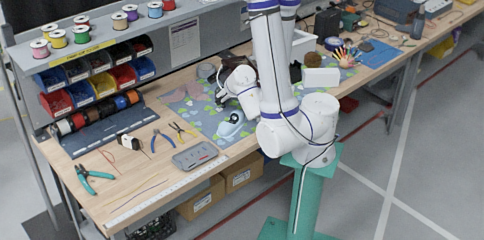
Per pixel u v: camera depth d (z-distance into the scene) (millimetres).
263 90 1735
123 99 2240
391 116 3462
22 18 1986
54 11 2076
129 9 1975
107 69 2047
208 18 2514
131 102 2273
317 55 2585
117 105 2220
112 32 1913
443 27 3176
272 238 2692
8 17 1891
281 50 1665
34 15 2005
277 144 1730
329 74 2450
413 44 2941
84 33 1810
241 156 2076
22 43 1833
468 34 4672
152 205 1799
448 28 3178
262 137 1812
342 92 2469
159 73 2457
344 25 3055
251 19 1628
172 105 2332
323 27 2817
